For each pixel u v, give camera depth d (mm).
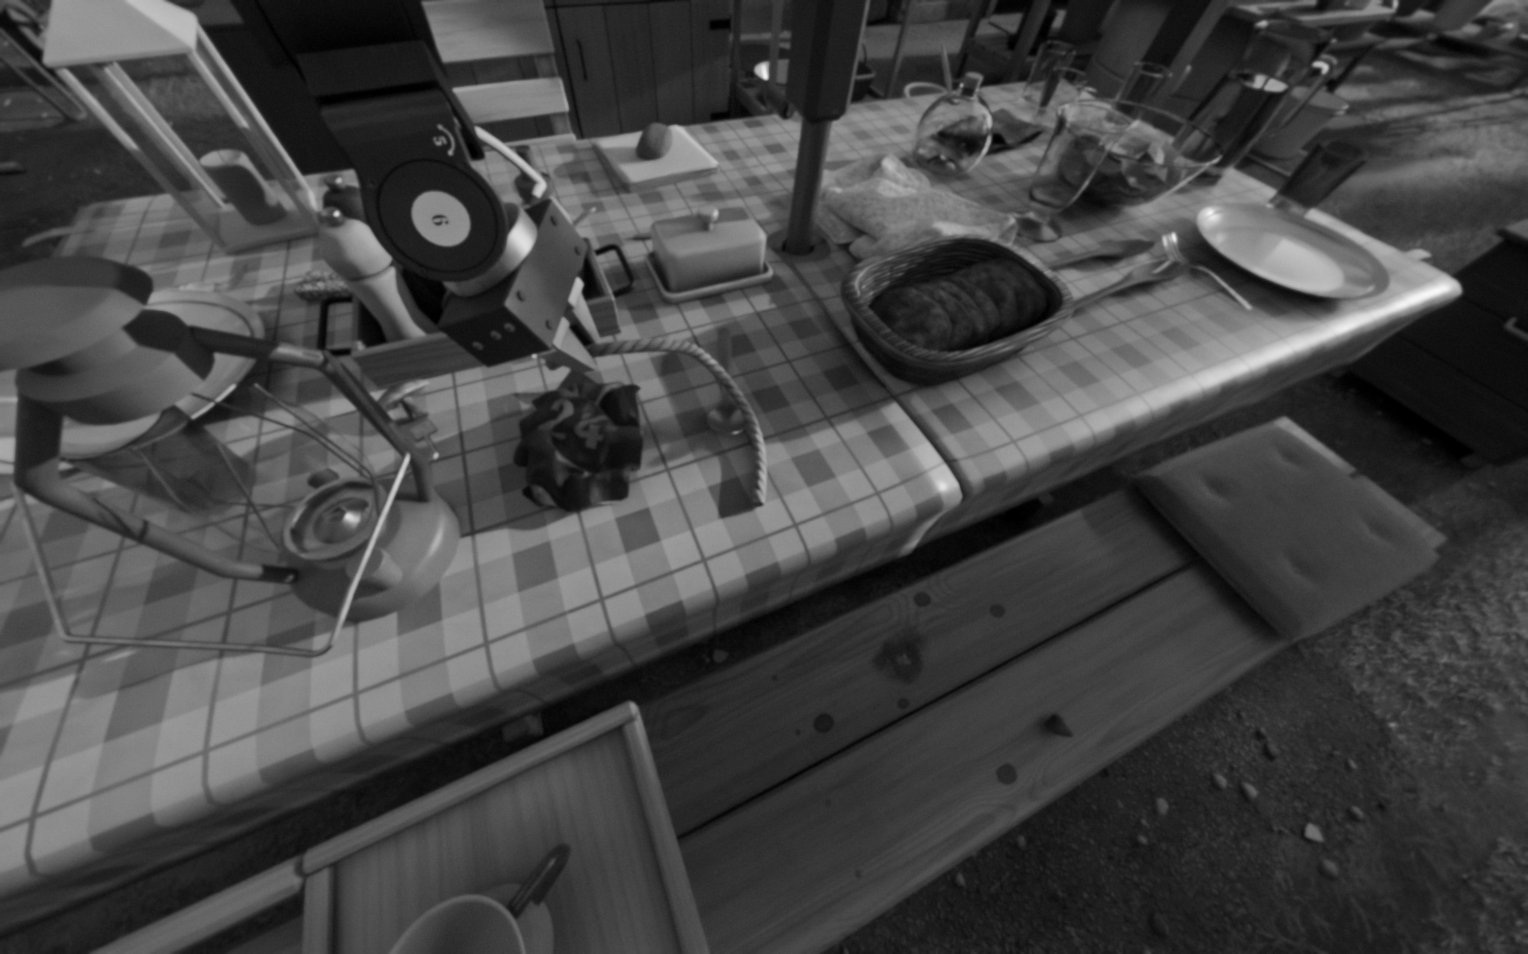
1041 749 609
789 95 558
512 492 451
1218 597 736
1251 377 600
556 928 278
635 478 465
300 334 556
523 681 376
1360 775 1007
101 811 307
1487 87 3647
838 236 712
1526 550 1338
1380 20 2309
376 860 291
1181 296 677
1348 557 730
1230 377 591
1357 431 1564
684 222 614
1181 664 676
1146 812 953
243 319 540
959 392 549
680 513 444
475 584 398
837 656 661
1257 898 886
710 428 505
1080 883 887
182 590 387
